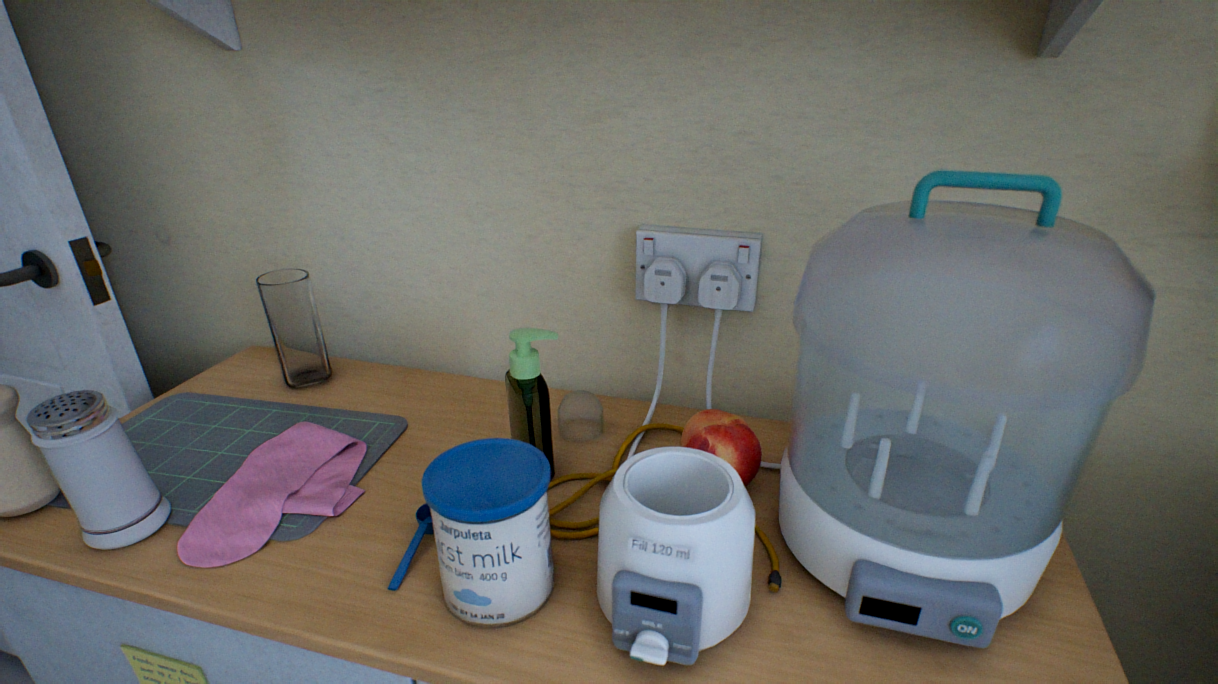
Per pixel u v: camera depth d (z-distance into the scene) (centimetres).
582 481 74.6
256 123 90.8
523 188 84.1
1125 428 76.5
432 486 53.5
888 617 53.1
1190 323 69.8
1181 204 65.3
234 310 107.6
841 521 56.0
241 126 91.7
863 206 73.7
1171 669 88.9
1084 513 82.5
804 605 58.6
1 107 79.5
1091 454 78.9
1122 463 78.4
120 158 100.2
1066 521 83.6
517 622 56.9
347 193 91.7
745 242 75.8
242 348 111.0
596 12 72.5
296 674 61.7
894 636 55.6
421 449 80.3
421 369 98.9
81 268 89.6
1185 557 81.4
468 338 97.0
